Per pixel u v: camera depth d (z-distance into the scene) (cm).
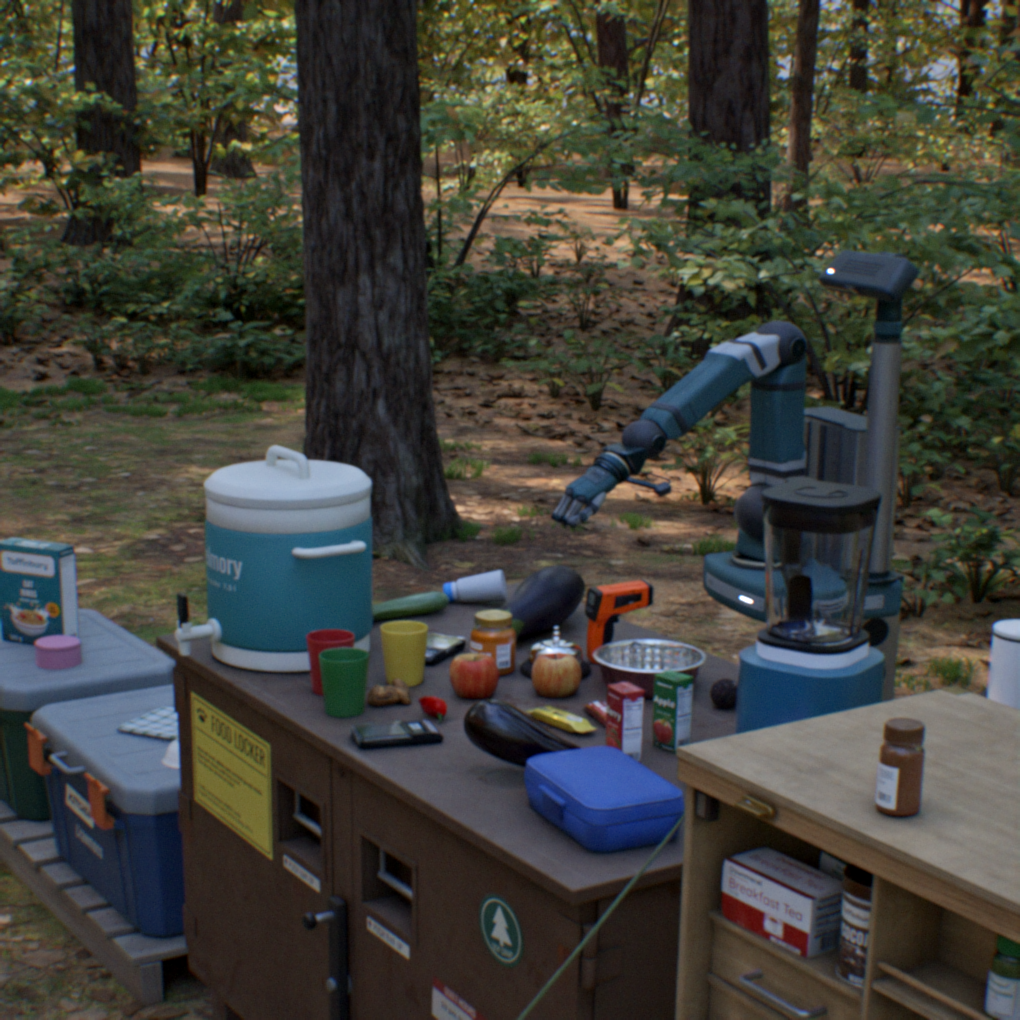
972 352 570.7
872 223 935.5
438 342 1191.7
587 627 332.2
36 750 385.0
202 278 1258.0
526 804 249.5
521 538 736.1
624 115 1260.5
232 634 304.6
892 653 352.3
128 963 359.2
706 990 214.1
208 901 327.9
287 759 291.5
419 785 256.0
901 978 182.8
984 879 169.6
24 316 1238.9
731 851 210.9
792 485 262.6
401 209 682.4
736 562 350.4
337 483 301.0
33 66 1969.1
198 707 319.0
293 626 301.6
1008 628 524.0
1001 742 206.1
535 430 954.1
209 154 2263.5
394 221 681.8
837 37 4540.4
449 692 295.8
